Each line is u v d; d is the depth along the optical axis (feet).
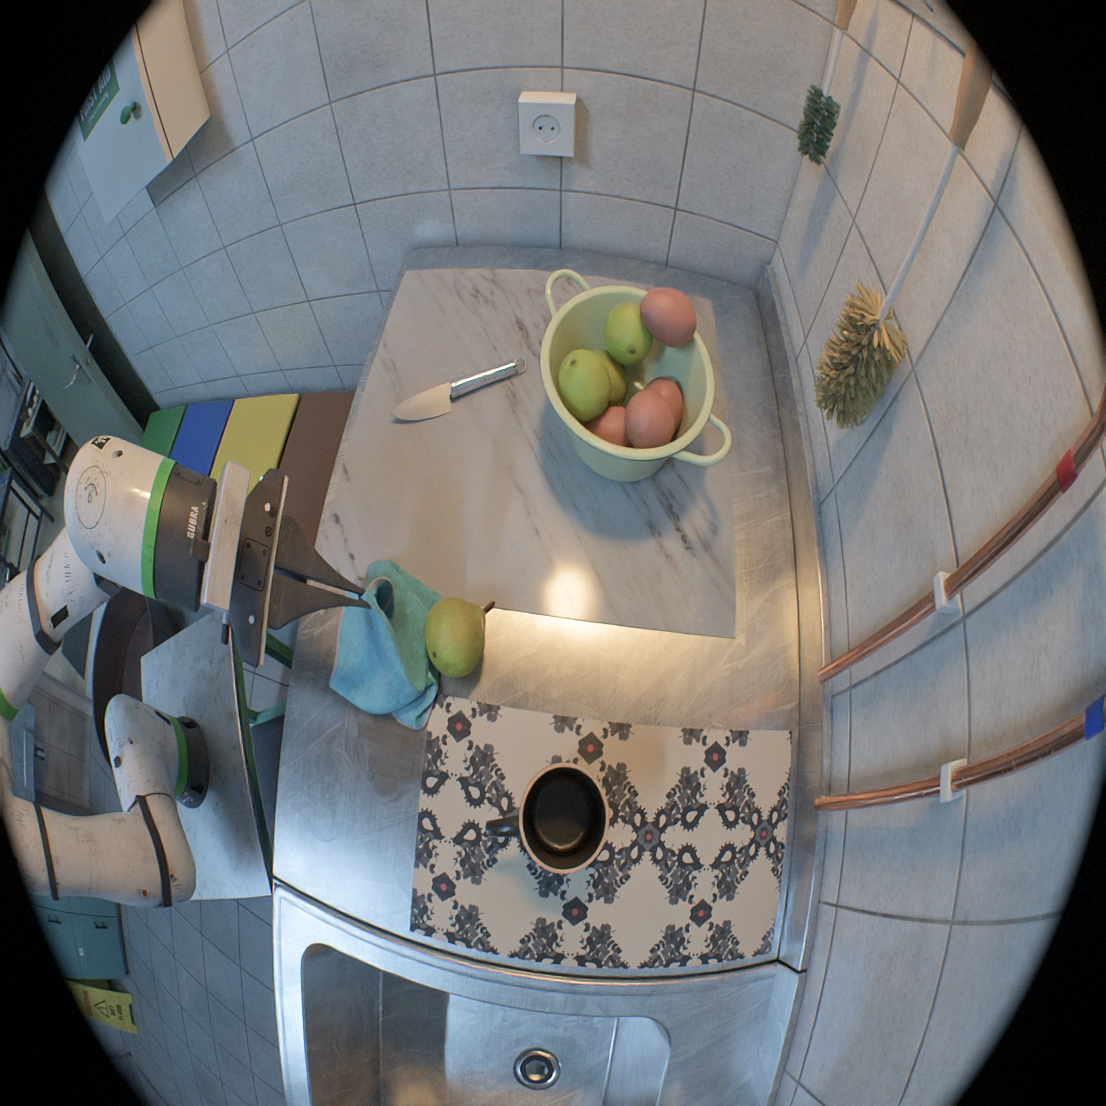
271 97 1.462
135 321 2.628
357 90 1.594
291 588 1.258
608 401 1.798
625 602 1.821
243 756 2.180
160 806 1.428
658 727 1.669
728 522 1.922
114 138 0.750
